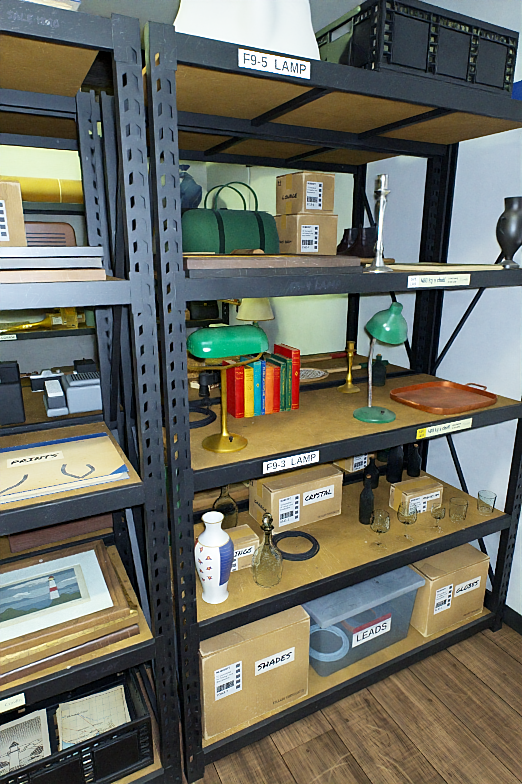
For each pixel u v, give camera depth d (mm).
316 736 1854
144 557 2134
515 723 1904
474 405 1950
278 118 1789
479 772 1726
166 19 2914
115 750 1564
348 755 1784
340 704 1983
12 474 1348
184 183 4496
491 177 2185
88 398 1888
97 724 1754
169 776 1634
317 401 2071
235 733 1757
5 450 1508
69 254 1163
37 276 1141
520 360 2171
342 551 1930
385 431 1728
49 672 1379
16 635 1389
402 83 1403
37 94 1495
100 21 1037
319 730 1877
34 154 4266
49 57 1219
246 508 2247
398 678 2103
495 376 2293
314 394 2170
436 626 2210
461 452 2526
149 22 1077
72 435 1693
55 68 1293
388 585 2063
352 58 1486
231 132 1862
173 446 1351
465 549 2320
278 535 2001
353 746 1816
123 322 1799
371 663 2055
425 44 1450
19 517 1209
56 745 1705
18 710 1846
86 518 2017
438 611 2189
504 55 1605
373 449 1701
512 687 2060
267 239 2359
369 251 2675
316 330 3565
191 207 4578
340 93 1501
